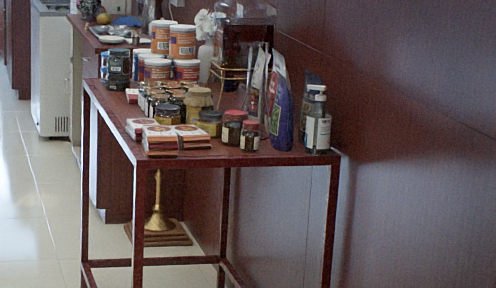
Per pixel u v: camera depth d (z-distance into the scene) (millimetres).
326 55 3395
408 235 2823
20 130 7340
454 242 2567
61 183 6149
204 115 3373
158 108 3445
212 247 4930
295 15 3684
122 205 5455
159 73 4000
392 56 2895
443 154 2612
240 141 3296
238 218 4475
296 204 3724
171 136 3143
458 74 2525
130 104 3845
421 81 2722
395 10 2868
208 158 3165
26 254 5021
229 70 3699
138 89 4005
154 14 5703
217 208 4820
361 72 3121
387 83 2932
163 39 4134
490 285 2401
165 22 4153
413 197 2786
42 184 6121
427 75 2688
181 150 3240
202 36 4227
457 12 2522
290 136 3249
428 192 2699
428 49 2678
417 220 2766
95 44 5293
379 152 2998
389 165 2933
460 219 2534
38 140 7088
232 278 4399
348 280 3256
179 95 3564
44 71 6903
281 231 3900
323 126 3189
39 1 7284
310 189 3577
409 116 2798
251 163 3191
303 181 3645
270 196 4023
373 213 3051
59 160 6624
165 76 4012
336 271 3355
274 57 3489
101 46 5239
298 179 3696
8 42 8524
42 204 5762
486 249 2414
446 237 2607
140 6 6577
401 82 2842
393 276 2925
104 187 5411
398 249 2888
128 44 5318
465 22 2485
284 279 3879
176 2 5368
